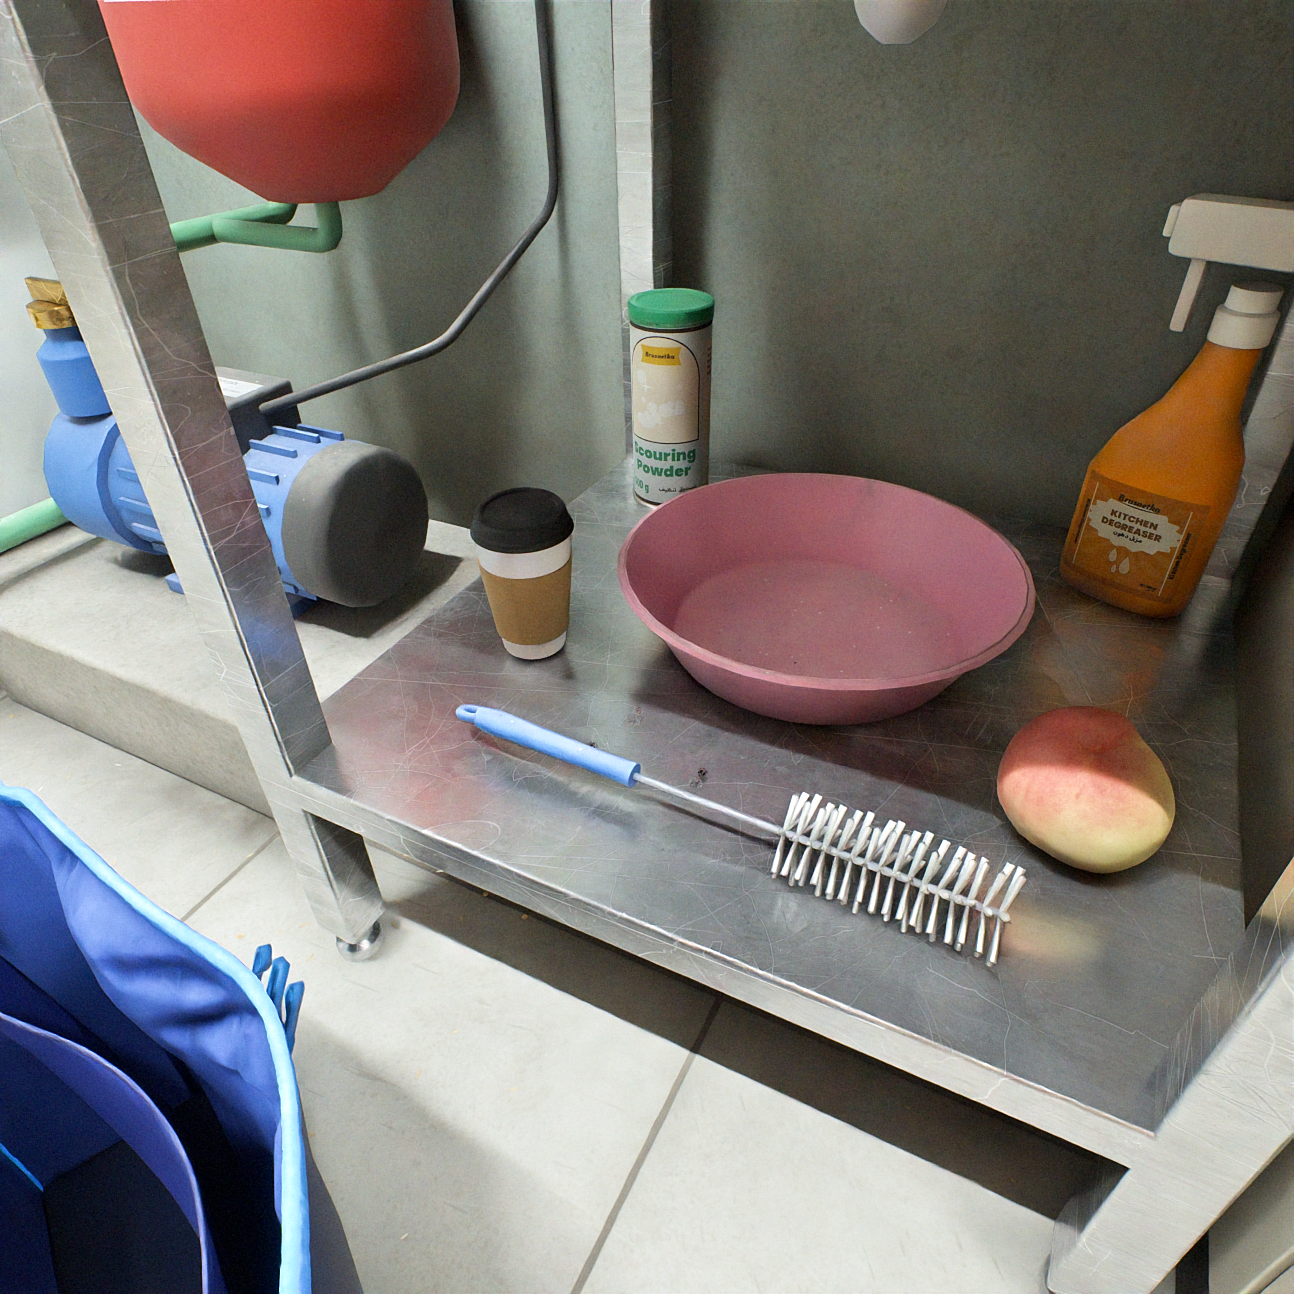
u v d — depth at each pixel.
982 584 0.601
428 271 0.935
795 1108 0.557
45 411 0.931
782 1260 0.490
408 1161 0.535
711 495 0.670
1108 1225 0.395
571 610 0.659
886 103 0.662
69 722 0.852
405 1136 0.547
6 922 0.433
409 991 0.628
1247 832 0.544
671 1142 0.541
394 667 0.606
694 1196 0.517
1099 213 0.640
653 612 0.589
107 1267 0.491
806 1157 0.533
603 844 0.476
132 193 0.350
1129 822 0.412
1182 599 0.624
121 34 0.613
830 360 0.791
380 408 1.078
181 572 0.450
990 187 0.662
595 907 0.445
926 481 0.813
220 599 0.447
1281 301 0.620
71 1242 0.501
